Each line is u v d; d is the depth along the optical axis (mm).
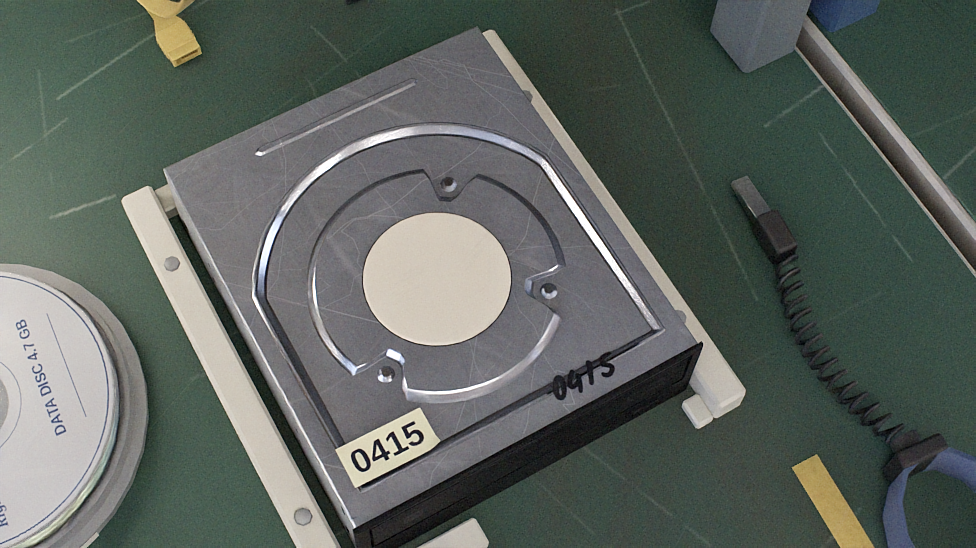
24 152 580
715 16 605
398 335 499
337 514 508
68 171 576
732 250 566
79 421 504
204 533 505
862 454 525
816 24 623
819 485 519
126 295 550
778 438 528
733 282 559
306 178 529
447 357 496
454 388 490
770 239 555
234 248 515
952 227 588
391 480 474
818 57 627
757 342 547
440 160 537
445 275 510
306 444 490
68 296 538
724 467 522
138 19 615
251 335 499
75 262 556
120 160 579
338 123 542
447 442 482
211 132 587
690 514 513
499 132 541
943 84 609
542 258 515
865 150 591
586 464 521
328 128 540
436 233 518
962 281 562
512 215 524
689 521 512
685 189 579
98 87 597
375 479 475
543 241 519
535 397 489
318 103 546
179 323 545
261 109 593
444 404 490
